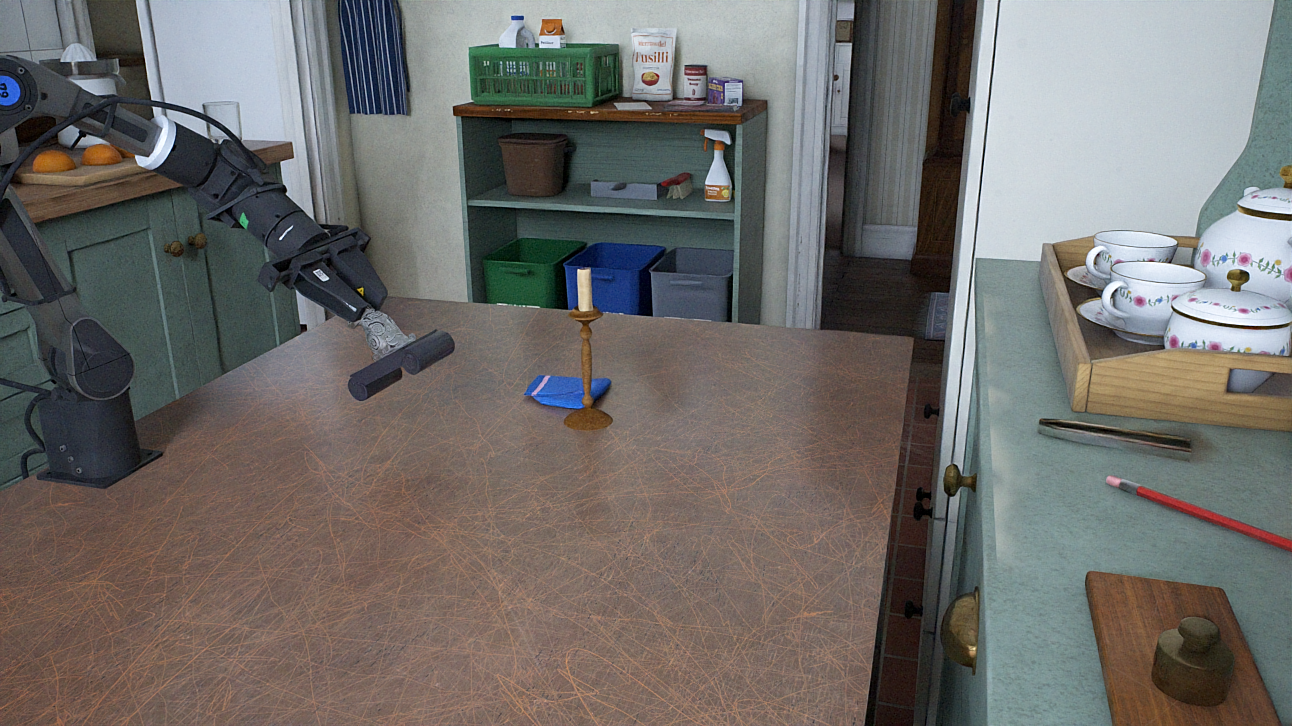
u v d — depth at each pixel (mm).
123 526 1015
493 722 741
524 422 1256
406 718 745
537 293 3373
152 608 880
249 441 1206
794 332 1583
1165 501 721
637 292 3292
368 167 3838
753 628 849
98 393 1071
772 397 1330
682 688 776
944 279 4742
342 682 784
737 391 1351
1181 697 507
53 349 1086
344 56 3652
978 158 1403
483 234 3451
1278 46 1206
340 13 3672
